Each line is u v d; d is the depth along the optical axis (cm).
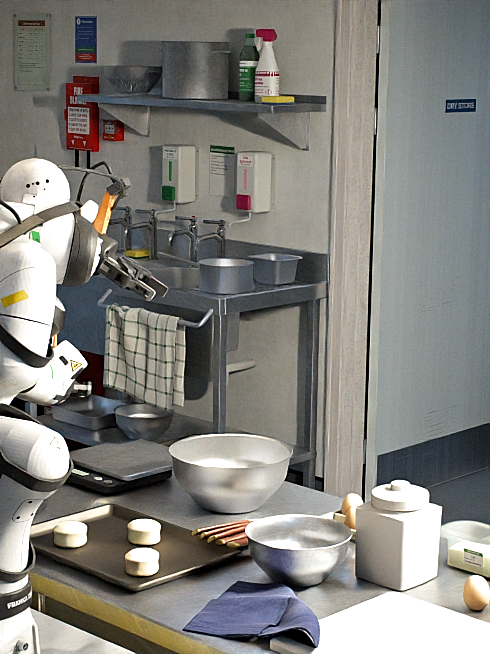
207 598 239.6
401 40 548.6
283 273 555.8
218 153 594.6
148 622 231.1
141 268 267.7
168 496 292.6
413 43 553.9
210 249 602.1
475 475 623.4
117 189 262.4
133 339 541.0
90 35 640.4
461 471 617.6
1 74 688.5
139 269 267.6
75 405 623.3
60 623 234.9
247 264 548.2
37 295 208.2
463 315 602.6
